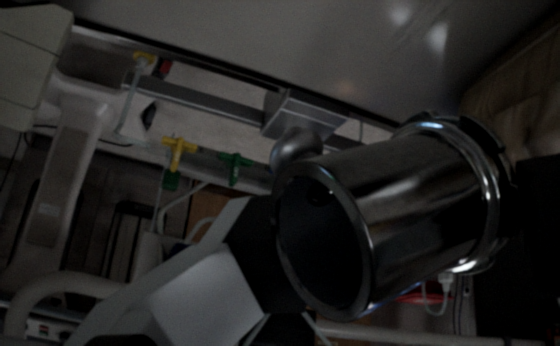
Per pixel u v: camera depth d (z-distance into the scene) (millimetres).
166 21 263
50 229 1232
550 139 213
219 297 68
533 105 212
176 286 63
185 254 68
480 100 248
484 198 56
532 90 214
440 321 3250
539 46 208
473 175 56
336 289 60
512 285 2323
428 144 58
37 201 1246
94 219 2009
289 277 63
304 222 65
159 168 2321
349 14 246
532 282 57
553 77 201
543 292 55
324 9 245
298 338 294
